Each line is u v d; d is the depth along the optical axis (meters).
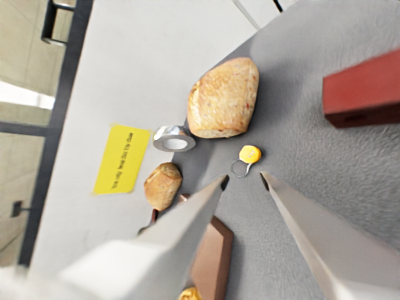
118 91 0.433
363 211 0.095
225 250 0.172
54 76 2.382
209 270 0.176
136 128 0.492
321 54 0.148
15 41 1.592
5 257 2.302
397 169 0.087
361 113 0.084
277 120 0.174
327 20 0.152
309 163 0.130
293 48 0.182
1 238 2.313
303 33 0.175
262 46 0.240
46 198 0.429
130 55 0.422
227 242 0.175
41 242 0.442
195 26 0.501
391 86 0.070
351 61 0.123
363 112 0.082
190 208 0.052
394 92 0.068
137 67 0.441
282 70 0.188
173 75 0.510
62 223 0.458
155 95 0.497
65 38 2.365
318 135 0.130
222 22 0.553
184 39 0.494
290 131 0.155
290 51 0.185
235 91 0.176
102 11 0.362
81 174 0.446
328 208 0.110
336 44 0.138
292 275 0.119
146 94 0.480
